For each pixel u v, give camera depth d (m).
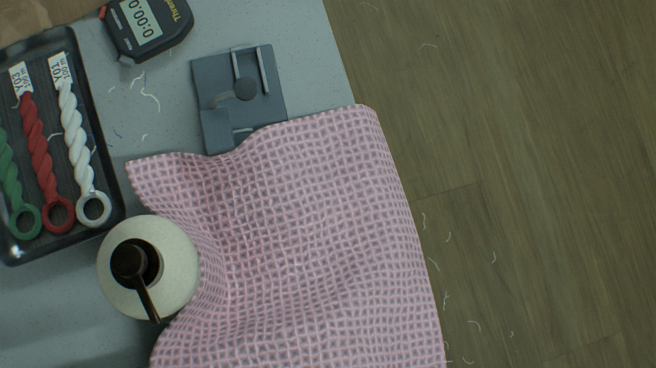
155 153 0.582
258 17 0.608
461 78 1.450
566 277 1.384
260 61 0.578
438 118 1.432
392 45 1.457
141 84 0.593
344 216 0.575
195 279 0.444
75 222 0.568
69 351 0.549
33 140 0.560
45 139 0.566
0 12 0.598
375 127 0.607
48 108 0.584
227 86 0.582
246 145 0.549
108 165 0.573
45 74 0.590
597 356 1.357
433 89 1.443
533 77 1.458
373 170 0.585
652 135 1.449
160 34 0.580
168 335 0.502
